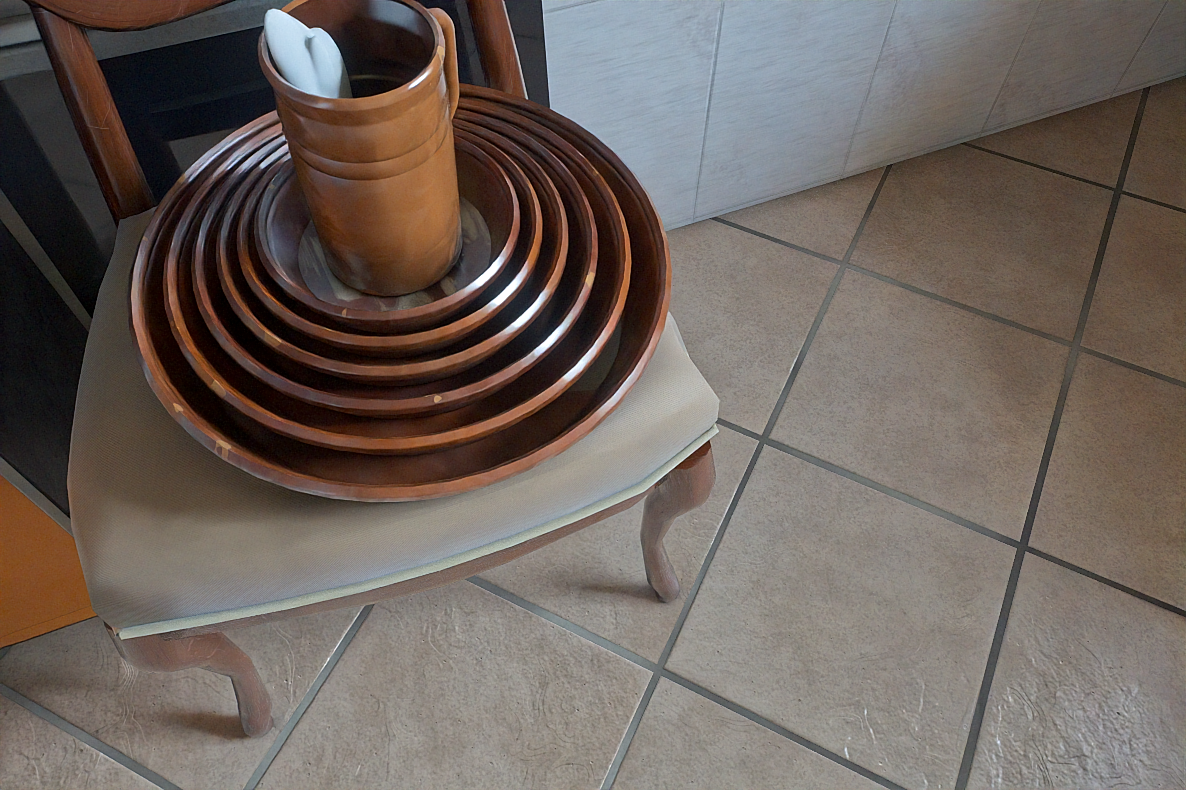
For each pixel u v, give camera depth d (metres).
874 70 1.280
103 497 0.660
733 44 1.144
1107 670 1.036
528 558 1.100
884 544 1.115
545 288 0.670
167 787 0.962
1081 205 1.423
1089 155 1.483
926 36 1.266
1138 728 1.003
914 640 1.051
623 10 1.042
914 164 1.469
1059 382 1.246
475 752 0.981
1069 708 1.013
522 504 0.690
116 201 0.799
